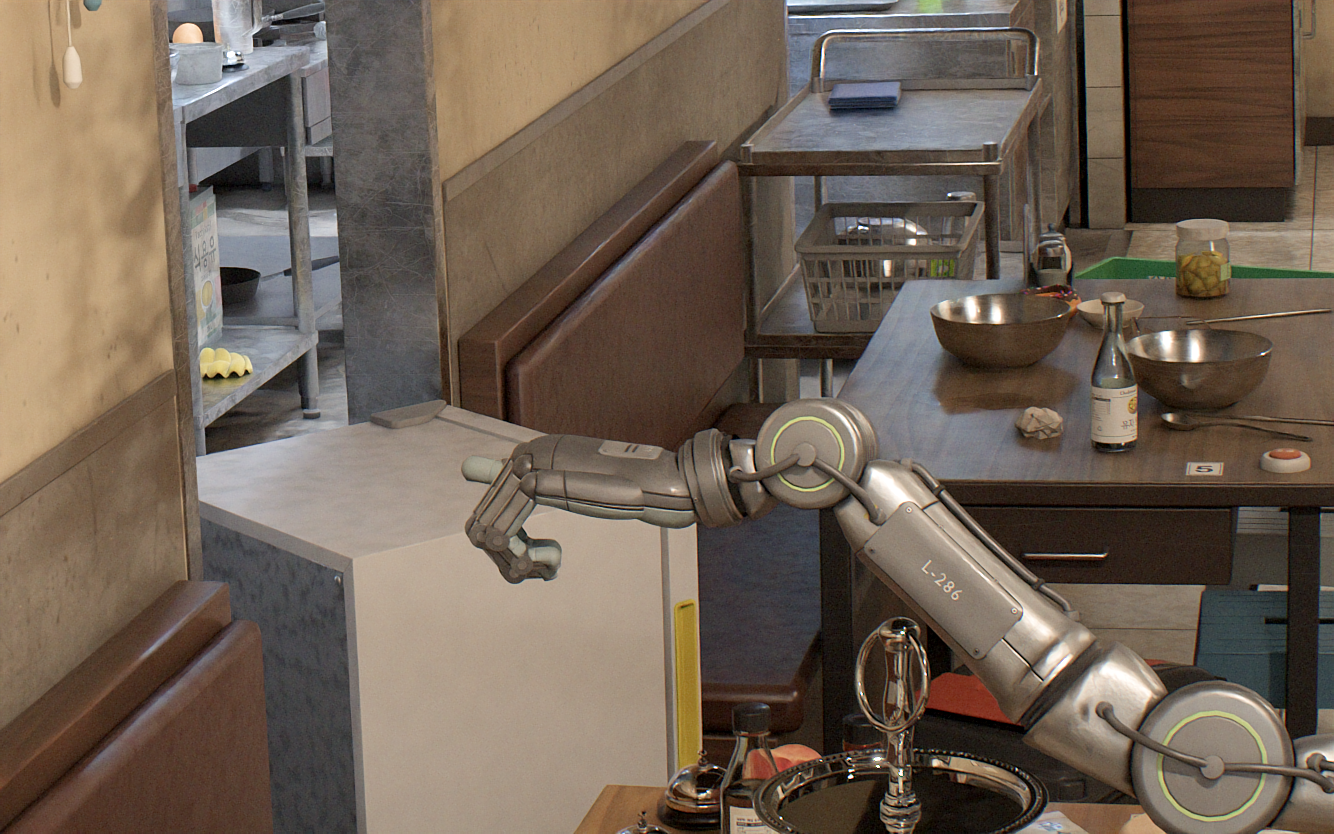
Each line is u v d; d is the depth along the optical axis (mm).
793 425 2117
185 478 3247
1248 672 4121
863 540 2107
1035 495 3993
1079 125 9864
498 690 3513
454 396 4180
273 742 3594
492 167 4353
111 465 3060
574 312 4452
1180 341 4382
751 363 5720
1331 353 4501
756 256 5694
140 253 3147
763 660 4235
